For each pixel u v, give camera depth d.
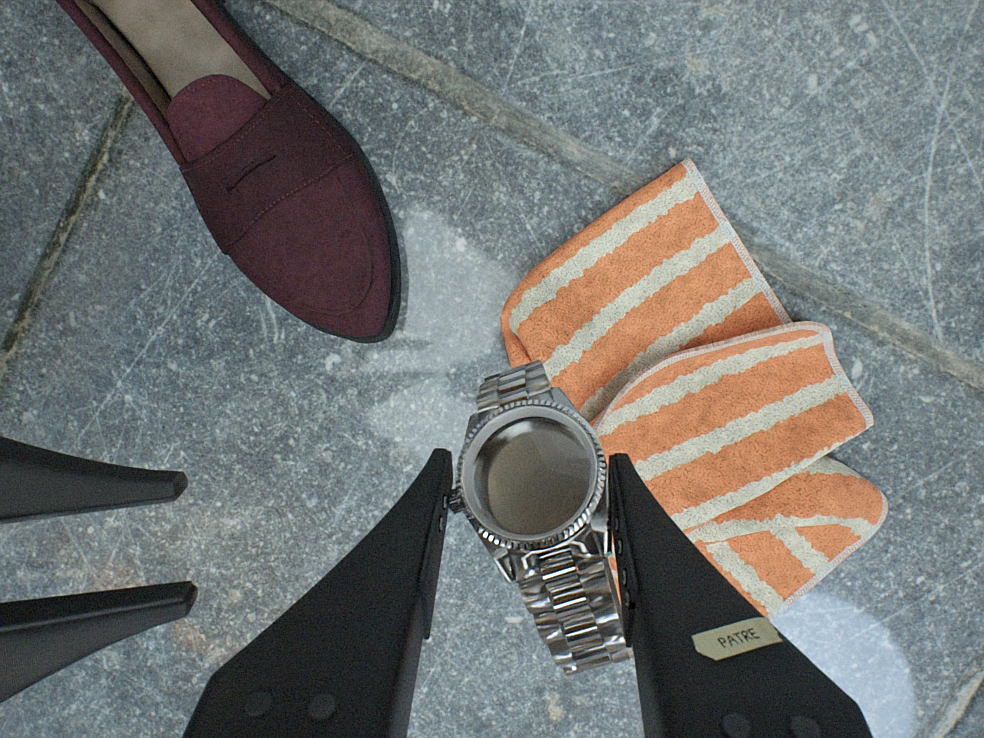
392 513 0.148
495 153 0.359
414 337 0.368
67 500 0.140
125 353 0.377
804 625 0.370
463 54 0.355
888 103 0.347
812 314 0.357
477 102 0.357
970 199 0.348
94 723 0.396
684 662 0.111
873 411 0.359
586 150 0.356
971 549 0.362
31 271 0.376
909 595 0.366
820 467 0.347
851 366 0.358
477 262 0.364
